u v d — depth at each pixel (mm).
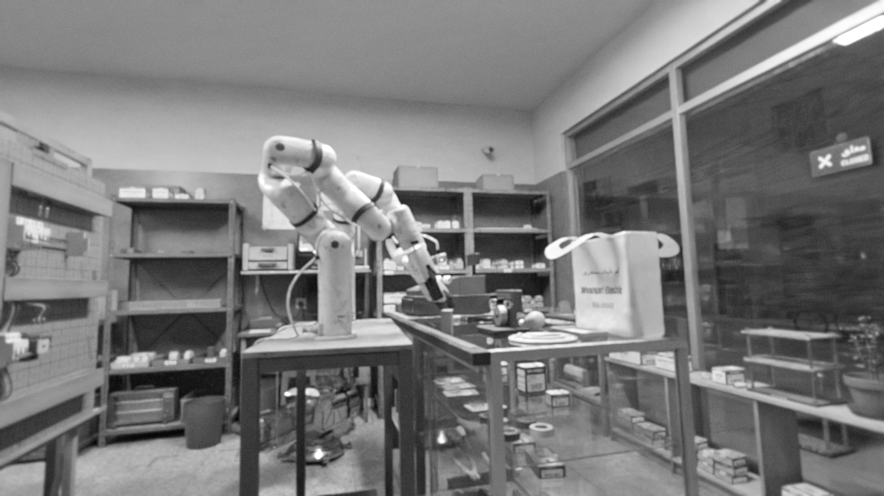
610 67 3331
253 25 3016
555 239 4143
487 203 4394
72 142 3527
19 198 1248
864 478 2290
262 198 3853
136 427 3131
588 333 1164
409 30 3123
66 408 1472
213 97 3834
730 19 2334
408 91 4098
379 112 4203
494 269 3921
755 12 2235
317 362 1048
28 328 1286
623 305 1141
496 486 941
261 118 3919
